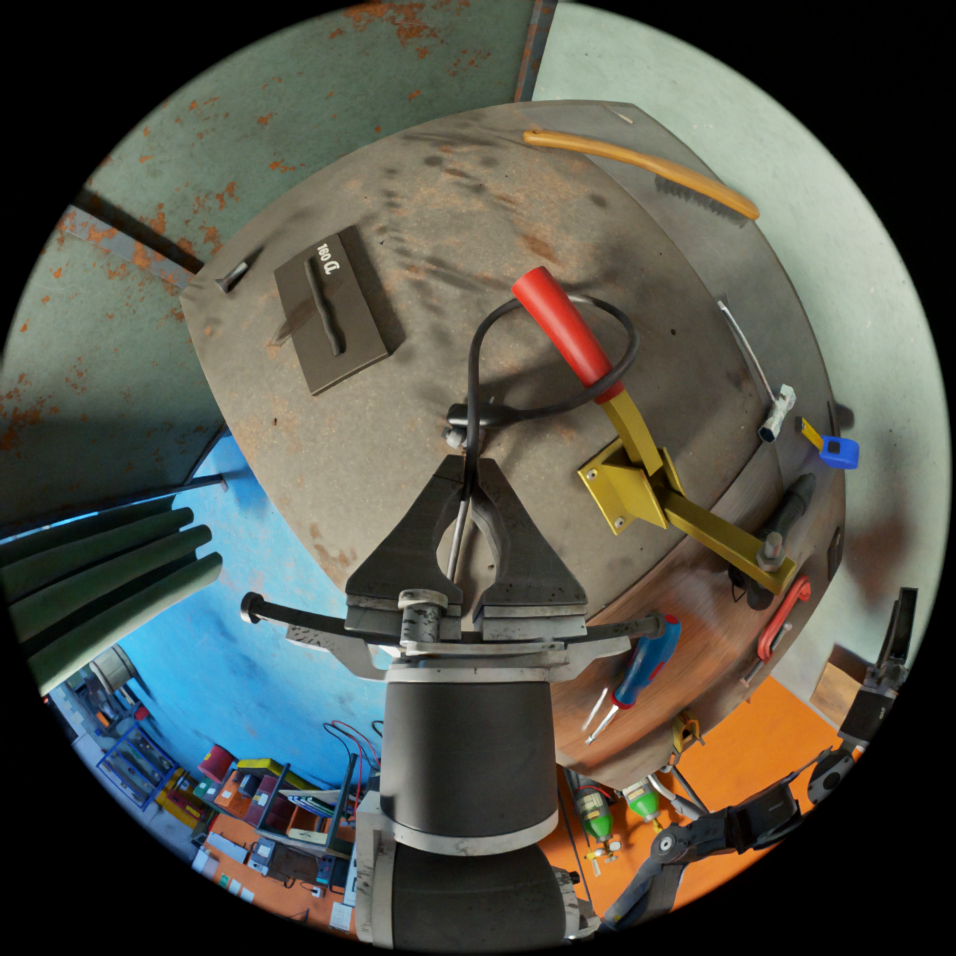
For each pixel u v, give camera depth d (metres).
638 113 0.134
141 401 0.355
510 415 0.150
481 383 0.177
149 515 0.580
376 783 1.037
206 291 0.154
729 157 0.110
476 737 0.050
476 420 0.136
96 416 0.241
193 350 0.409
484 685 0.061
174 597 0.479
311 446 0.176
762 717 0.485
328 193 0.151
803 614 0.239
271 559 1.044
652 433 0.185
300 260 0.152
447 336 0.173
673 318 0.176
